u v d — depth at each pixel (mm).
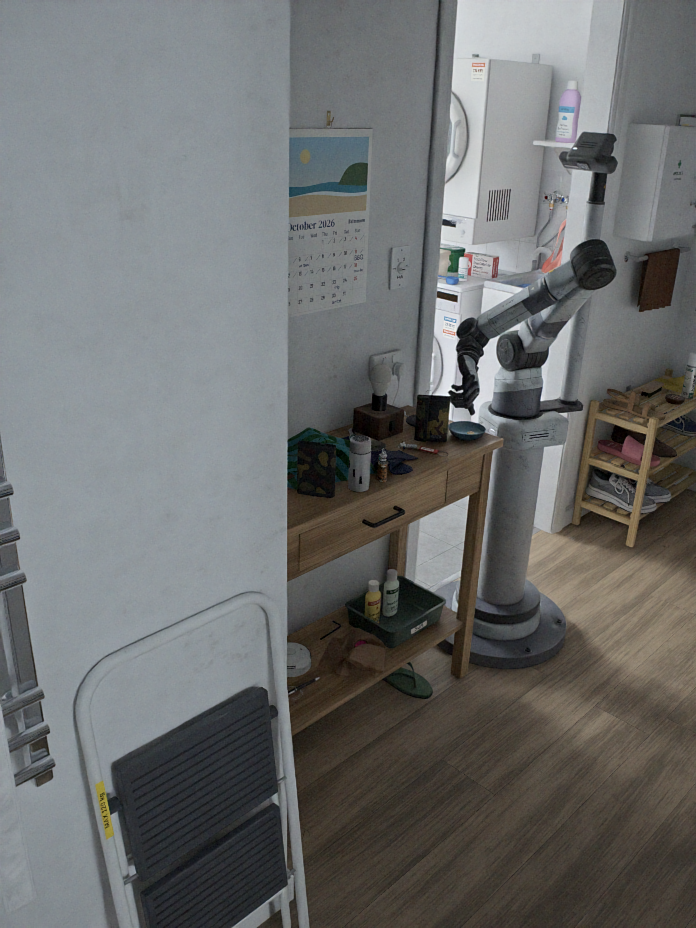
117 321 1107
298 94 1886
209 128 1114
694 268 3666
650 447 3234
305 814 2088
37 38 918
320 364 2211
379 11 1977
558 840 2036
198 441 1270
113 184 1041
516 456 2525
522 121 3800
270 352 1319
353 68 1976
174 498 1271
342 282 2167
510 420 2463
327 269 2115
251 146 1171
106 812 1301
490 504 2630
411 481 2055
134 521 1230
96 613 1232
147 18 1002
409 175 2229
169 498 1264
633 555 3355
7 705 1059
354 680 2257
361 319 2271
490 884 1914
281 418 1382
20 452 1064
